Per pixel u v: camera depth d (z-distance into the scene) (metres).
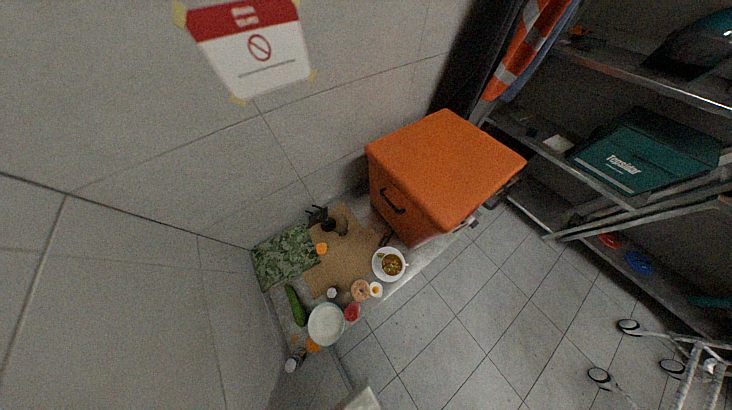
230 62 0.302
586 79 1.030
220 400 0.338
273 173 0.568
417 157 0.548
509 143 1.422
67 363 0.199
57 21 0.178
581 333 1.054
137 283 0.322
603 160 0.906
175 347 0.321
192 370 0.325
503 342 1.051
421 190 0.481
